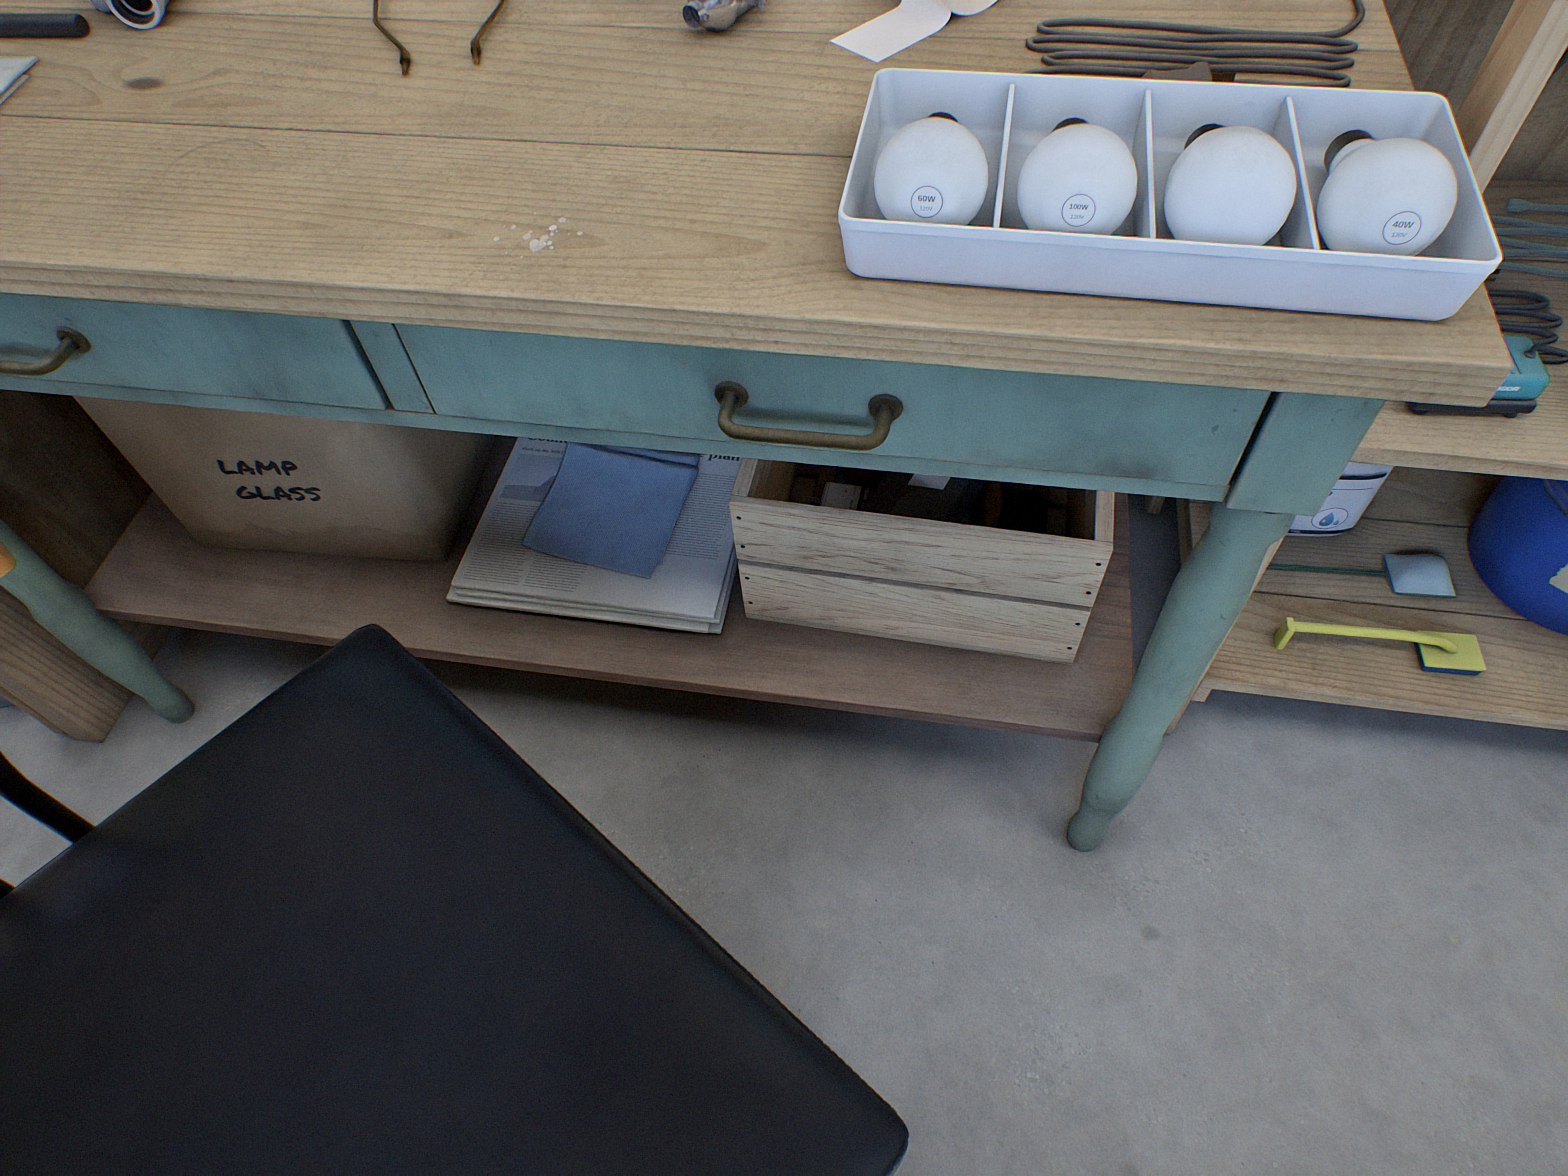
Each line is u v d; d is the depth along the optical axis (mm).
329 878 598
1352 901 1075
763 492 975
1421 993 1018
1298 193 506
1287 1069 984
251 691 1300
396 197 599
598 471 1132
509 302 545
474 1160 508
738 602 1068
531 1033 542
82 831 666
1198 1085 980
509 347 616
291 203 601
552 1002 551
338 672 690
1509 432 791
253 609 1095
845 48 676
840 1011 1036
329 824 619
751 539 941
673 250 555
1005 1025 1020
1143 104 560
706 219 571
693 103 645
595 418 656
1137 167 552
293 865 604
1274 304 496
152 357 682
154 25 741
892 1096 987
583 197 590
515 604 1055
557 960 564
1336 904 1074
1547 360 828
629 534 1074
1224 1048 998
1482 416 802
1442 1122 951
